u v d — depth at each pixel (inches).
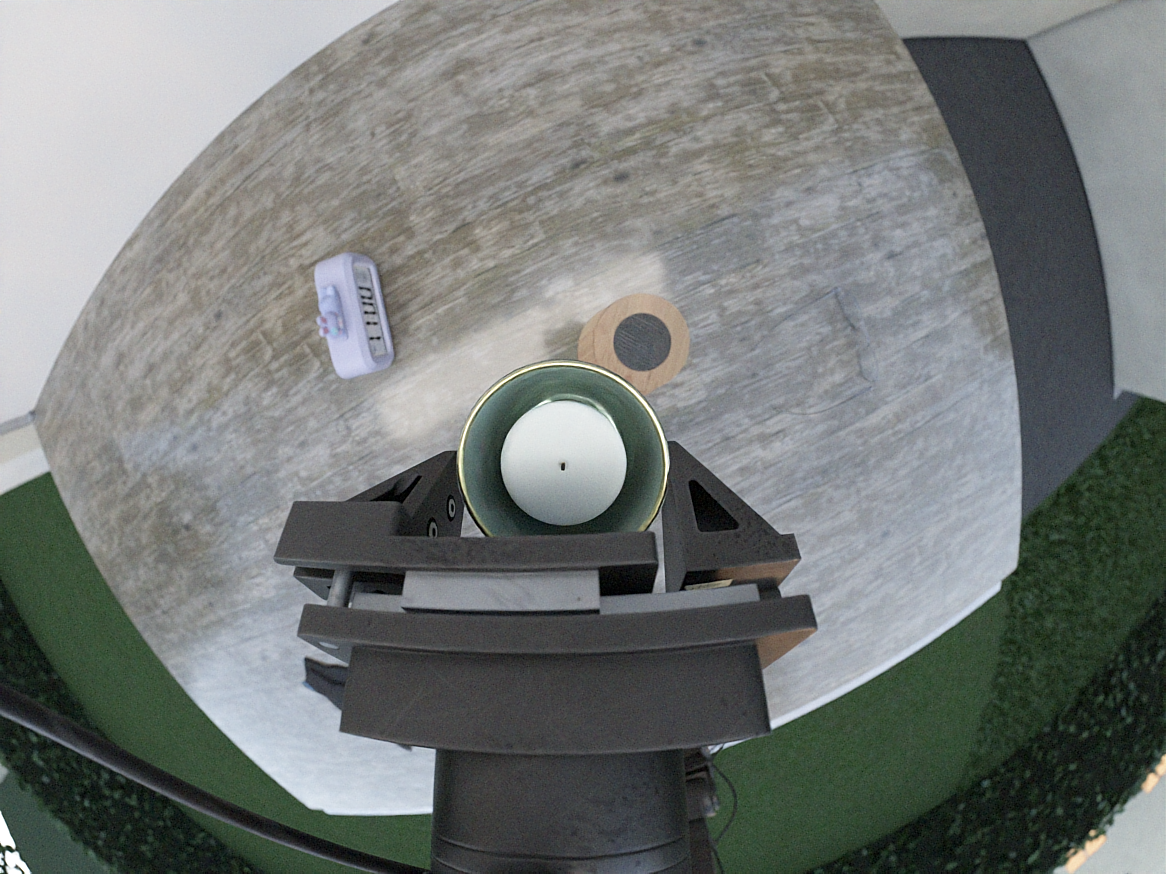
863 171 17.11
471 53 15.68
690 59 15.84
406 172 17.28
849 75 15.60
